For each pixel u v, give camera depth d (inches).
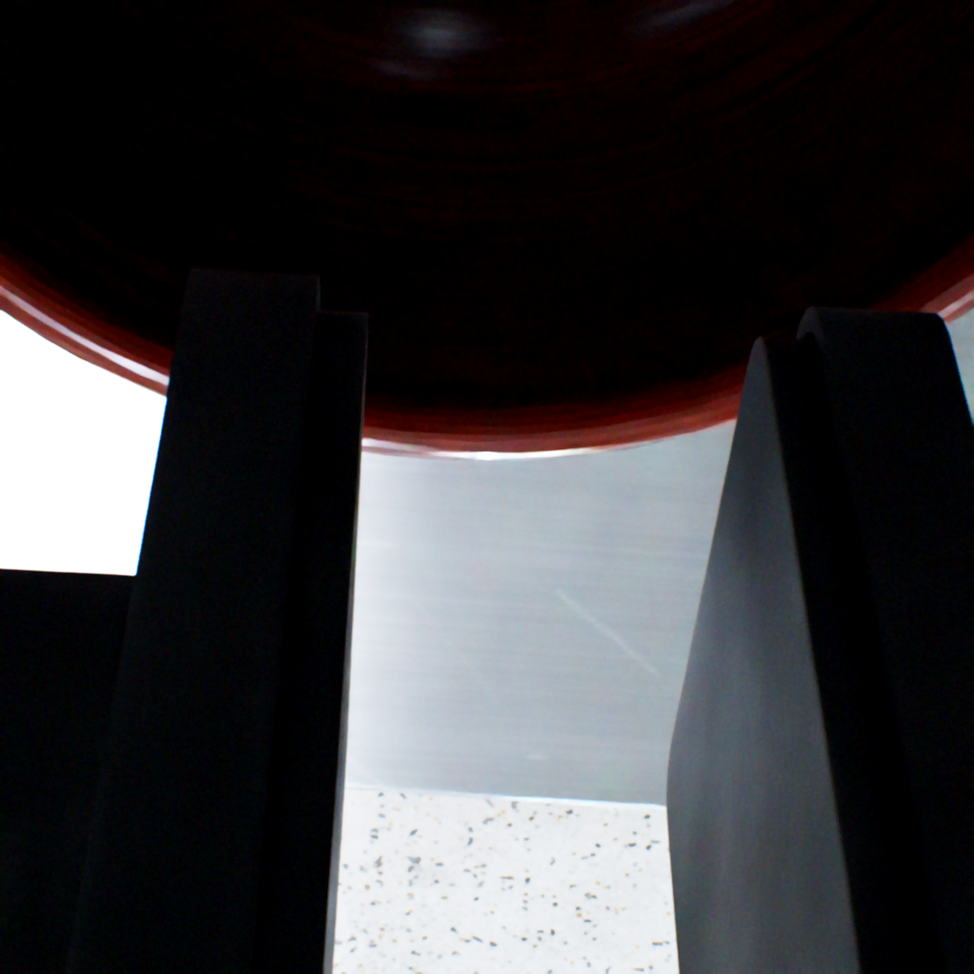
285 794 2.57
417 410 6.96
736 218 7.66
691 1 8.29
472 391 7.08
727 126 8.00
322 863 2.49
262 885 2.46
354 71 8.30
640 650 11.64
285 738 2.63
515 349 7.34
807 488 3.05
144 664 2.64
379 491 11.03
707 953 3.52
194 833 2.45
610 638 11.59
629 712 11.90
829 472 3.08
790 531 3.02
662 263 7.63
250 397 3.03
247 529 2.83
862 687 2.77
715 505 11.09
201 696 2.61
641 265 7.66
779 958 2.92
